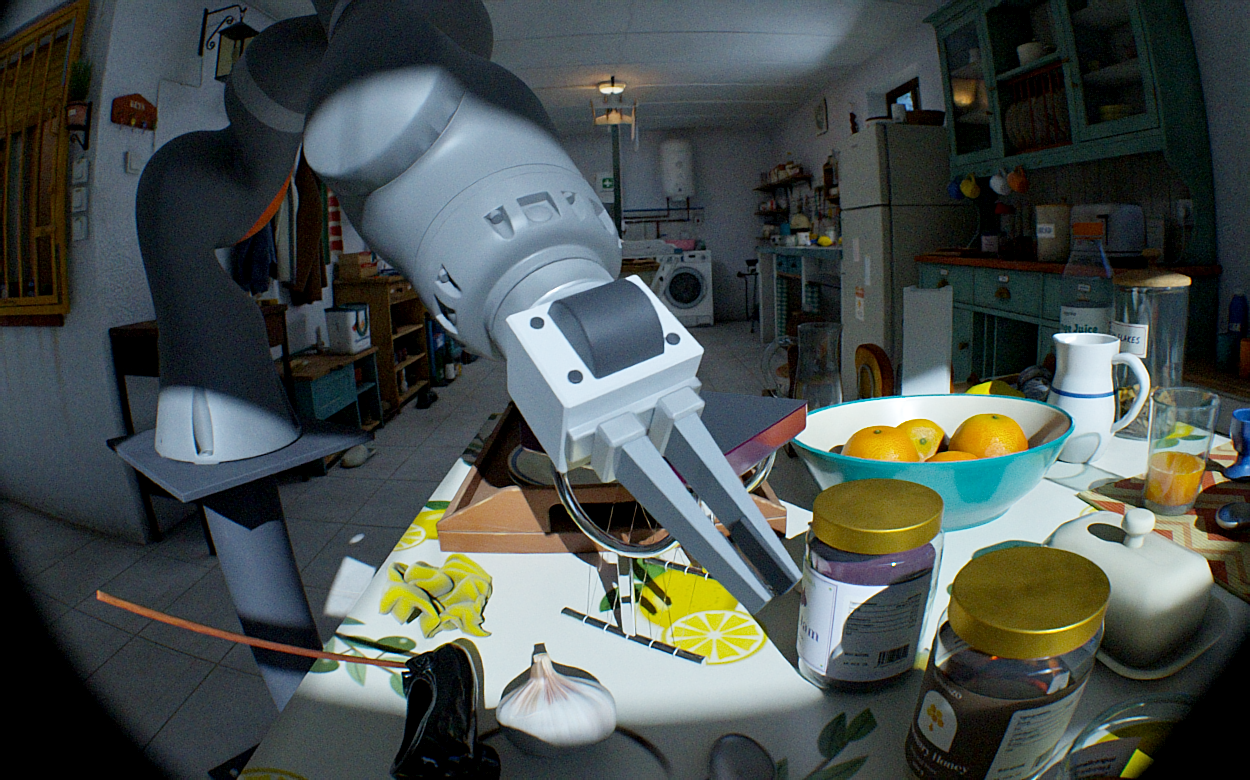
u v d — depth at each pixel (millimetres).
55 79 1576
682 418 243
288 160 713
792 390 755
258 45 582
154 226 617
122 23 1533
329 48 322
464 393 4278
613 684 295
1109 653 226
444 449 3031
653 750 237
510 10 3248
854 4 3229
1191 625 202
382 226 304
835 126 5255
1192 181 1359
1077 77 1744
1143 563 239
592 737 221
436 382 4498
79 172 1473
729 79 5104
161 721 773
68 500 1564
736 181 7676
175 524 1806
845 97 4931
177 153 632
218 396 665
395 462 2804
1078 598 165
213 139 681
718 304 7756
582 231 283
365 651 308
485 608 376
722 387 4241
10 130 1410
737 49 4228
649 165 7620
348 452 2744
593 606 383
